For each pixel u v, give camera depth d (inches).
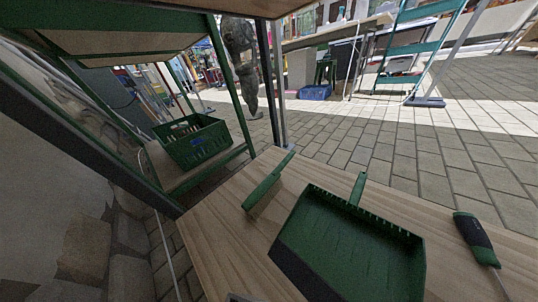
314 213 13.19
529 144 25.08
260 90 127.58
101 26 11.63
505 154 24.03
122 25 12.45
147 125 53.70
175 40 19.24
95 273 10.92
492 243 9.55
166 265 17.54
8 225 8.68
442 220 11.18
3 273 7.16
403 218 11.75
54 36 11.70
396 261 9.44
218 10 10.52
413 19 46.10
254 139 43.95
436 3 40.29
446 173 22.84
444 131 32.34
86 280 10.44
